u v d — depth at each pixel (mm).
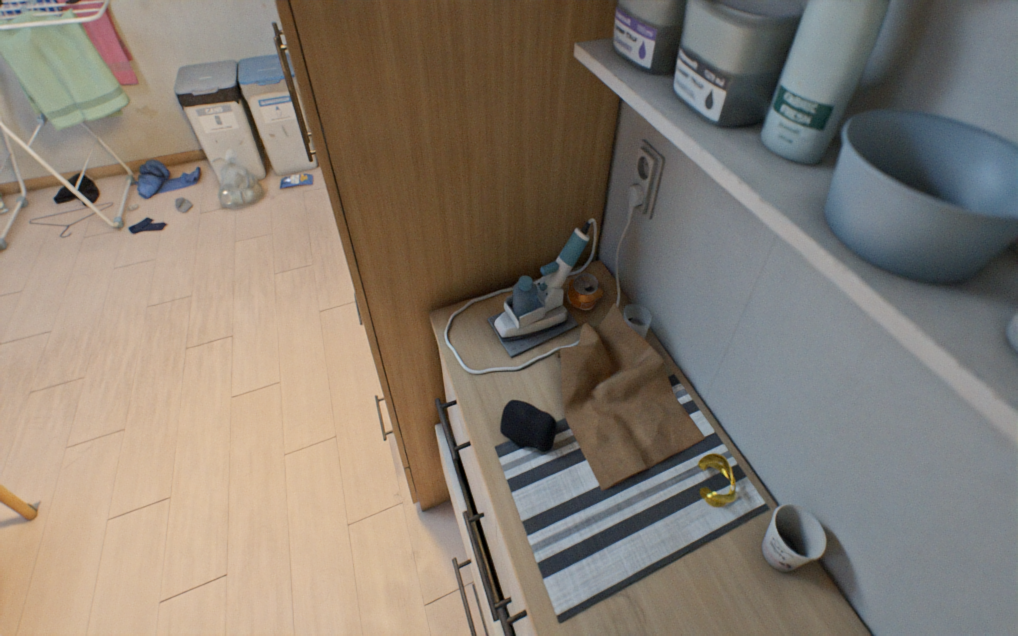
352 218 858
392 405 1212
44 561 1469
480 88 811
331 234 2544
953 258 373
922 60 463
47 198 2690
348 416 1827
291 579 1454
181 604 1403
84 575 1447
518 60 808
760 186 488
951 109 450
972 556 524
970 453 502
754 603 683
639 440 844
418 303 1042
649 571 705
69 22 1941
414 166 847
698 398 909
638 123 916
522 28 779
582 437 840
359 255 910
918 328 364
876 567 642
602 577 698
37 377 1907
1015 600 494
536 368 946
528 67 823
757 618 671
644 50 655
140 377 1919
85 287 2241
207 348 2024
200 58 2693
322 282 2303
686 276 884
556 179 992
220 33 2663
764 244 696
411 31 715
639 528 745
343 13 667
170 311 2156
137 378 1916
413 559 1499
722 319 818
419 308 1052
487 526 1003
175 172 2894
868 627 677
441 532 1555
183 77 2513
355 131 770
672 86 644
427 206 906
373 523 1568
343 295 2249
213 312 2158
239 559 1487
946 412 515
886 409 578
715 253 797
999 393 326
